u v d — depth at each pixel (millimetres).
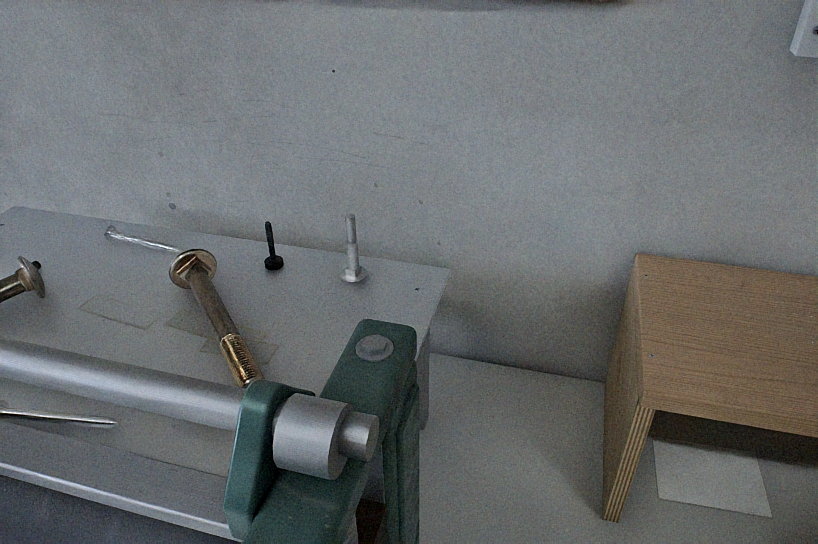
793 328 495
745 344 479
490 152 584
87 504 285
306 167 648
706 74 496
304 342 488
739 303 523
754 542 527
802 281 549
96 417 413
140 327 505
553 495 569
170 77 630
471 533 538
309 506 211
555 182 584
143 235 626
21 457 286
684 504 559
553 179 582
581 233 606
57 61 655
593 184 575
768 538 529
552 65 525
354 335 287
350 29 553
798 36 453
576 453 609
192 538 272
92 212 768
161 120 662
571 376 712
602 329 663
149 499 267
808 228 543
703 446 612
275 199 681
